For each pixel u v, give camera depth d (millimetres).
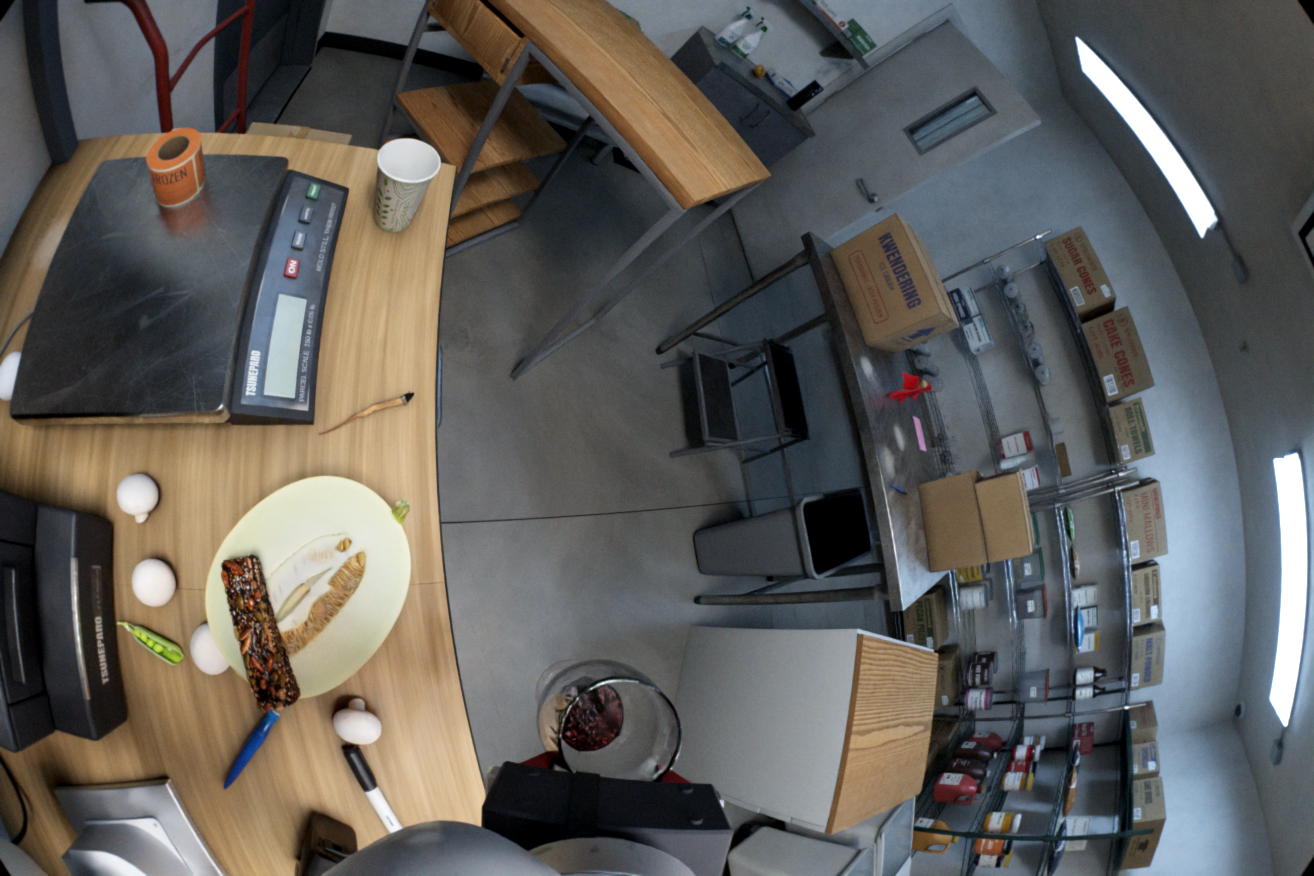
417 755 341
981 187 2421
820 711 1099
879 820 1250
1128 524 1472
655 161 782
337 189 408
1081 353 1973
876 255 1245
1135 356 1447
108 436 207
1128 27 487
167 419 235
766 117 1891
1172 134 685
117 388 192
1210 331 1088
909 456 1326
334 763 284
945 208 2690
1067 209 1907
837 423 2954
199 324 260
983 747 1826
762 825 1627
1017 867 987
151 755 149
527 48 717
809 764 1024
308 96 1159
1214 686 861
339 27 1150
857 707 1029
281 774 243
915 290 1163
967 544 1143
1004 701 2157
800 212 2437
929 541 1250
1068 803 1066
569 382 1686
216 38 380
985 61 1334
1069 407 2060
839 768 949
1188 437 1340
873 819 1272
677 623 1687
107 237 175
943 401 2821
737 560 1628
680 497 1876
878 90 1888
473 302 1509
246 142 341
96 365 174
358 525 318
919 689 1306
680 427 1987
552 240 1819
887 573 1099
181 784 160
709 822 134
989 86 1369
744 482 2158
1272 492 612
